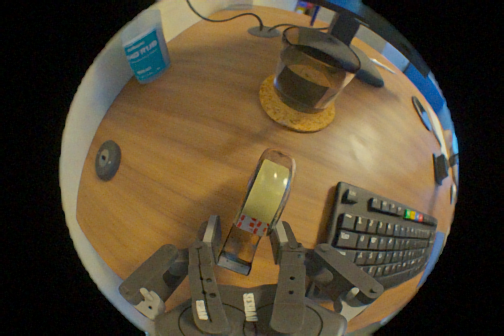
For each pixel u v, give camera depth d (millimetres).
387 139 215
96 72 101
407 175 204
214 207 166
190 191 167
